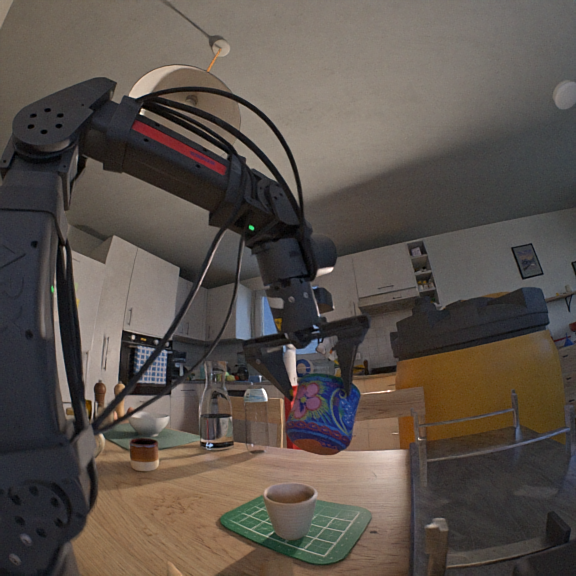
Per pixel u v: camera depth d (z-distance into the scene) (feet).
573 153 3.814
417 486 0.797
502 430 1.132
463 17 1.957
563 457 0.529
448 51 2.612
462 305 3.338
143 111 1.791
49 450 0.257
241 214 0.896
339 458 1.541
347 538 0.602
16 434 0.229
